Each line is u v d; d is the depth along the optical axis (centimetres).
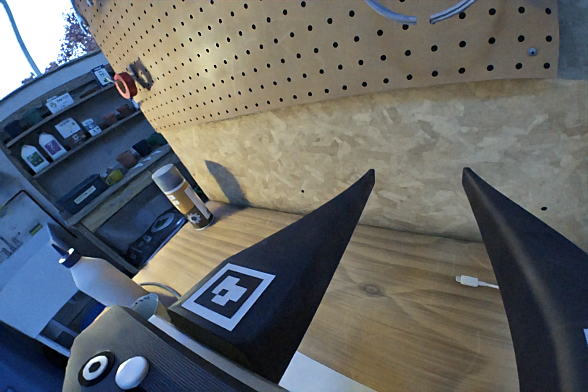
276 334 5.0
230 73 33.4
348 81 26.1
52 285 106.2
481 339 24.4
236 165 54.5
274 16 24.6
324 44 24.4
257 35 27.2
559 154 20.9
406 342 27.5
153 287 51.4
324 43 24.3
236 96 36.2
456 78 20.5
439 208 34.7
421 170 31.8
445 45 19.0
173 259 57.2
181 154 64.6
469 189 11.1
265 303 5.1
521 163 24.0
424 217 37.5
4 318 82.4
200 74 36.4
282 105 33.2
